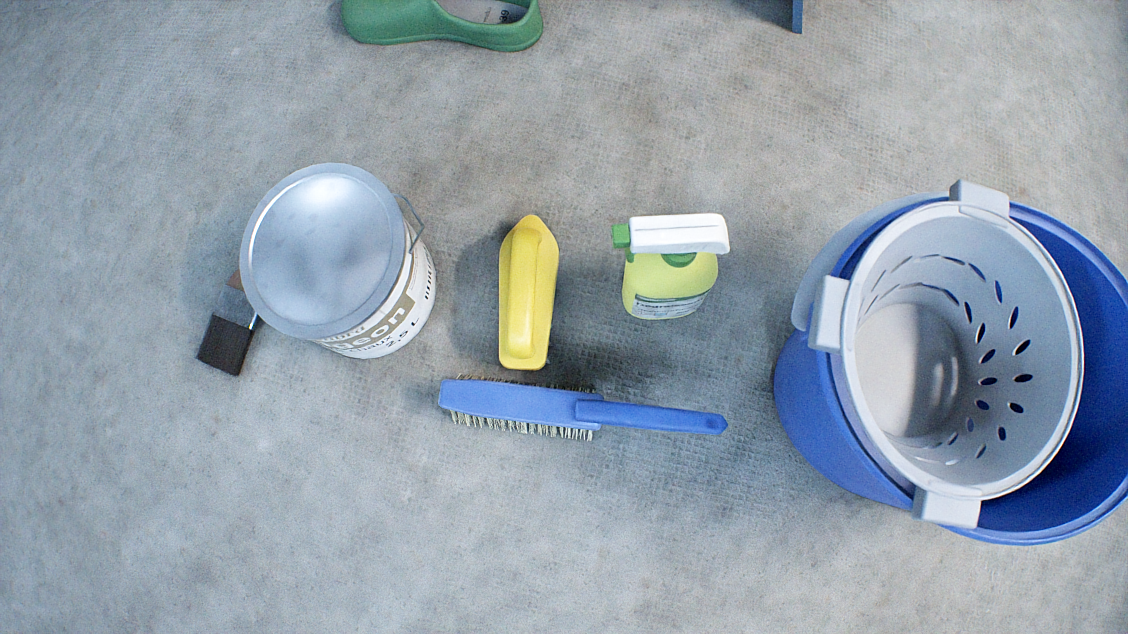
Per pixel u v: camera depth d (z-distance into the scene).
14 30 0.913
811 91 0.833
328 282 0.637
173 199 0.830
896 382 0.611
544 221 0.809
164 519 0.757
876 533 0.738
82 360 0.795
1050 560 0.721
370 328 0.673
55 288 0.815
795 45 0.845
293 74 0.856
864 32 0.848
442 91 0.843
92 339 0.800
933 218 0.506
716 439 0.762
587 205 0.811
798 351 0.636
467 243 0.807
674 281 0.648
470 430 0.770
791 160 0.816
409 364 0.784
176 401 0.782
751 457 0.757
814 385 0.570
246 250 0.644
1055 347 0.502
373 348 0.738
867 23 0.851
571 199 0.813
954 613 0.716
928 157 0.815
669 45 0.847
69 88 0.877
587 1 0.862
